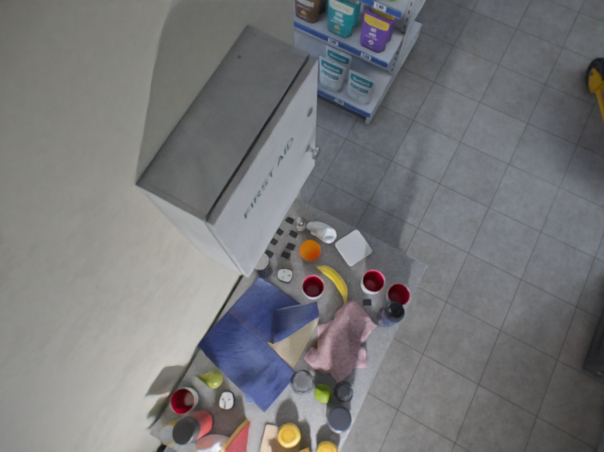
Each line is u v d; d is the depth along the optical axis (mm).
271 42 823
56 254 645
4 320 612
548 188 2618
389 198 2606
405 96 2804
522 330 2384
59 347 775
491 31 2942
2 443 758
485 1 3012
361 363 1627
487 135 2721
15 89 459
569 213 2573
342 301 1697
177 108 753
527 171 2651
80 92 540
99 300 823
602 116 2681
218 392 1605
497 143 2705
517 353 2350
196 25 691
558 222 2558
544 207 2584
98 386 1007
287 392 1604
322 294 1705
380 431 2243
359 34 2357
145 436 1596
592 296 2435
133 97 634
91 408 1030
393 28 2259
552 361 2337
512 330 2384
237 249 925
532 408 2272
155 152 756
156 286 1035
